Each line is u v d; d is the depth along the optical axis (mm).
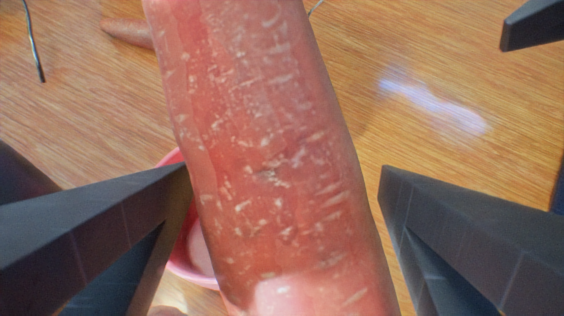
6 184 195
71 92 432
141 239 76
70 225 55
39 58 429
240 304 88
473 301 74
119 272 78
